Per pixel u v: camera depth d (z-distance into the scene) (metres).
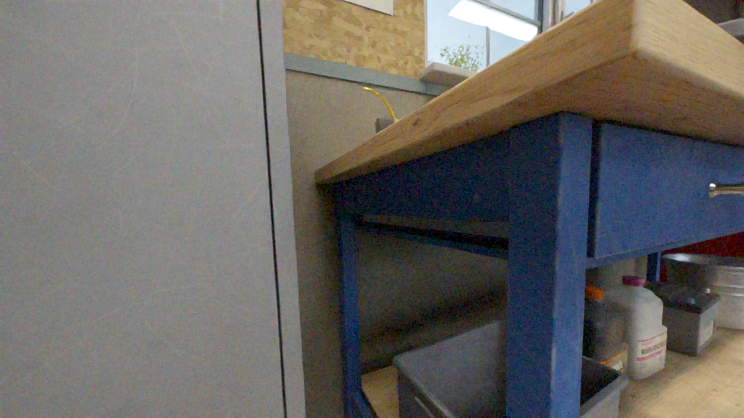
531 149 0.215
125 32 0.231
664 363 0.788
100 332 0.238
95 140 0.228
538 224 0.214
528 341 0.228
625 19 0.123
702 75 0.151
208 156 0.264
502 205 0.254
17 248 0.213
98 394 0.241
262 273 0.293
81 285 0.231
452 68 0.841
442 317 1.002
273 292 0.299
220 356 0.281
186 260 0.262
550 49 0.154
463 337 0.699
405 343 0.937
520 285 0.232
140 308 0.249
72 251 0.227
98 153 0.229
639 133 0.238
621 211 0.234
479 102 0.203
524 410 0.237
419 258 0.937
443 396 0.676
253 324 0.293
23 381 0.220
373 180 0.520
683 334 0.860
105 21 0.225
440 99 0.244
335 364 0.828
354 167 0.461
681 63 0.138
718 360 0.821
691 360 0.826
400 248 0.900
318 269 0.784
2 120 0.205
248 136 0.278
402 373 0.556
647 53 0.123
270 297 0.298
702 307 0.827
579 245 0.213
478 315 1.083
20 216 0.212
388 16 0.822
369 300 0.864
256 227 0.287
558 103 0.179
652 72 0.138
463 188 0.300
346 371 0.751
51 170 0.218
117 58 0.230
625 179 0.233
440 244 0.394
